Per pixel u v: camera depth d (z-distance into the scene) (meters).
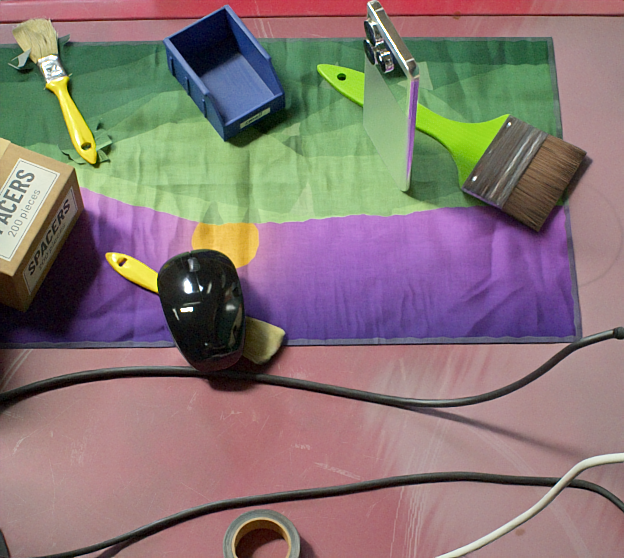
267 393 1.220
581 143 1.318
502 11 1.378
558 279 1.261
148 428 1.207
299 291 1.256
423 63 1.352
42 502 1.180
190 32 1.323
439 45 1.361
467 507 1.179
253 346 1.226
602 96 1.339
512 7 1.380
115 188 1.298
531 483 1.185
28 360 1.231
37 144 1.317
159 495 1.183
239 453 1.198
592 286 1.260
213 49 1.354
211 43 1.354
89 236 1.278
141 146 1.316
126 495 1.183
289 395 1.219
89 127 1.321
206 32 1.337
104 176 1.303
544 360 1.232
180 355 1.234
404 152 1.243
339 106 1.333
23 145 1.317
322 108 1.332
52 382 1.217
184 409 1.214
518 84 1.343
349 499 1.182
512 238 1.278
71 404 1.215
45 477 1.189
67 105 1.324
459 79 1.345
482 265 1.266
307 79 1.345
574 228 1.283
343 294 1.255
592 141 1.319
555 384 1.223
